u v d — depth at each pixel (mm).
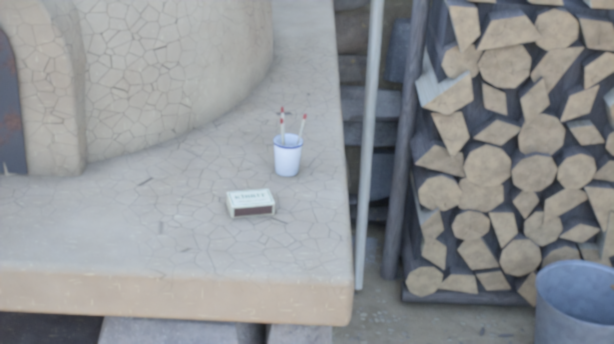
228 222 1209
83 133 1302
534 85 2010
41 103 1243
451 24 1987
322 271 1116
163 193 1271
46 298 1116
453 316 2315
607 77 2047
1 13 1180
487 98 2038
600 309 2152
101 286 1107
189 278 1102
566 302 2172
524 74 2000
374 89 2243
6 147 1269
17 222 1180
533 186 2119
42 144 1275
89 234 1163
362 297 2368
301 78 1695
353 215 2672
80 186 1275
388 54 2464
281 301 1117
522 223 2221
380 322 2275
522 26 1928
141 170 1329
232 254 1139
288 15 2037
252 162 1372
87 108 1308
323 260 1139
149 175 1316
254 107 1560
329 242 1178
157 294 1113
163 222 1200
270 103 1580
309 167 1368
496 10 1971
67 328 1341
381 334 2231
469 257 2249
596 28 1950
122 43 1321
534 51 2017
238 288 1108
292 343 1196
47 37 1196
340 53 2456
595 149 2137
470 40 1948
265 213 1228
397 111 2515
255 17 1604
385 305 2342
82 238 1154
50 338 1318
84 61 1286
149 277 1101
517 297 2337
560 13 1941
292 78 1692
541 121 2057
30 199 1235
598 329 1920
